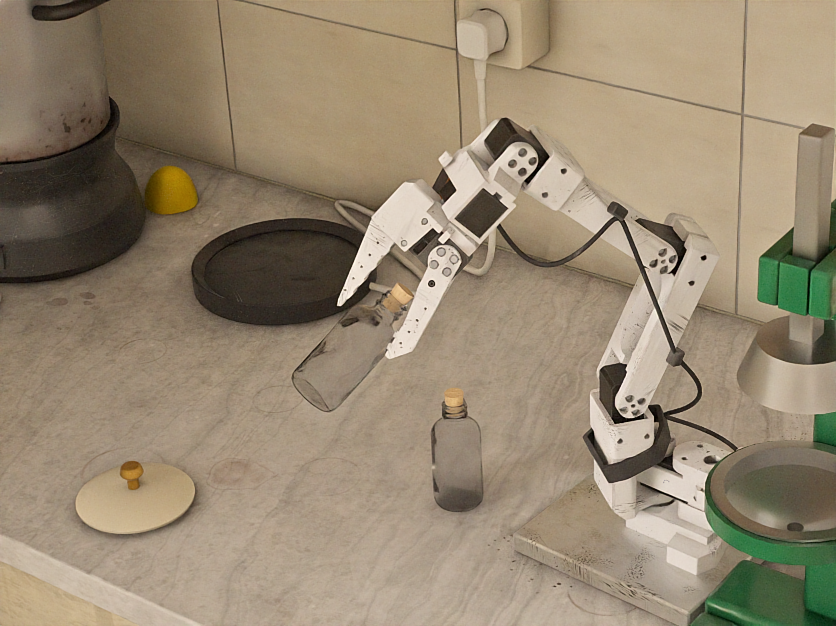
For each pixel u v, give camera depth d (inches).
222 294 72.79
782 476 51.05
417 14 73.36
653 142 69.47
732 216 68.85
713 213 69.28
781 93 65.45
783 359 46.50
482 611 56.93
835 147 65.12
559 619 56.43
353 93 77.10
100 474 63.50
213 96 81.95
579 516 59.53
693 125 68.13
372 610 57.23
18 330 72.47
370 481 62.89
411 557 59.33
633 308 55.89
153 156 84.89
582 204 52.14
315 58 77.49
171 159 84.54
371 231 52.24
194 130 83.58
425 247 52.01
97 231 75.63
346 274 73.54
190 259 76.56
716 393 66.30
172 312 73.02
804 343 46.89
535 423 65.29
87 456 65.00
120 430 66.25
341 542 60.16
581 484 60.96
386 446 64.58
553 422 65.29
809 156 44.50
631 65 68.57
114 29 83.79
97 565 59.80
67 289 74.98
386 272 74.82
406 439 64.87
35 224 74.55
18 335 72.15
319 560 59.44
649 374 55.18
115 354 70.60
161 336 71.54
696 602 55.69
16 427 66.76
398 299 52.68
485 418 65.71
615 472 56.54
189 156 84.50
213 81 81.55
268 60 79.10
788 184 66.88
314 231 76.87
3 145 73.19
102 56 75.01
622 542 58.29
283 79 79.07
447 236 51.75
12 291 75.08
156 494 61.87
